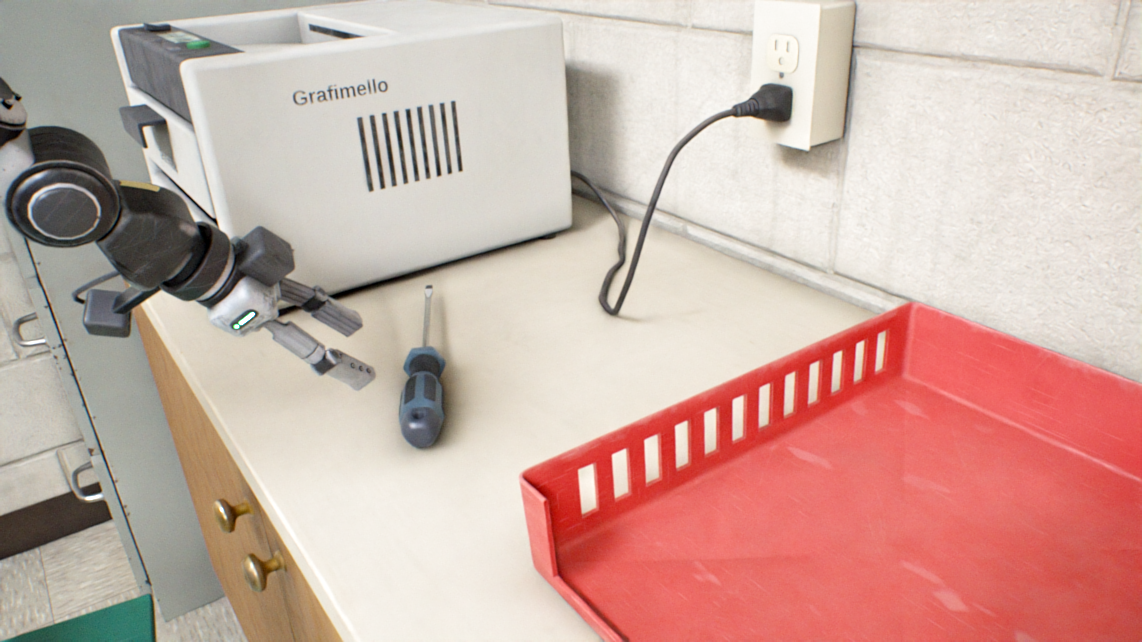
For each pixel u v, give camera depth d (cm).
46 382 165.2
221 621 154.6
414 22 87.6
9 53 112.2
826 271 79.8
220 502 78.5
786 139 72.5
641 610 44.5
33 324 160.4
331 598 47.0
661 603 44.9
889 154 70.0
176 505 148.1
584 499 53.7
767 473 54.6
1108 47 54.6
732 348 70.7
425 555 49.7
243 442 61.2
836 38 68.3
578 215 102.4
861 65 69.7
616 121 99.1
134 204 43.7
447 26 83.4
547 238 95.4
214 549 136.4
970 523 49.5
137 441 140.2
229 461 83.9
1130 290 57.7
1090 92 56.1
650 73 91.7
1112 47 54.5
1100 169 57.0
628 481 50.9
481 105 84.2
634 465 50.4
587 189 108.6
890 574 46.1
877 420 59.4
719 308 77.6
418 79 79.5
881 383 63.1
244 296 48.2
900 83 67.3
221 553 126.9
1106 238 57.9
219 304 48.7
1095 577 45.2
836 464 55.1
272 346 74.7
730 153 85.3
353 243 81.6
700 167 89.5
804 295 79.3
